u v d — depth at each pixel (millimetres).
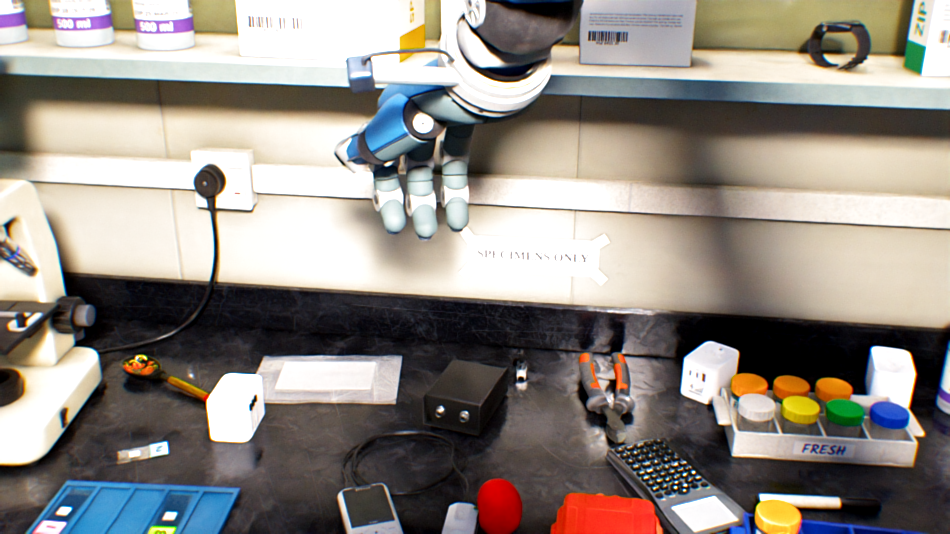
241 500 1024
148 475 1065
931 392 1259
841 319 1306
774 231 1272
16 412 1094
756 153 1235
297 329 1405
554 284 1343
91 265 1433
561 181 1265
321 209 1348
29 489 1038
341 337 1393
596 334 1343
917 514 1013
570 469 1084
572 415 1195
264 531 975
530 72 691
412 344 1374
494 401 1187
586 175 1277
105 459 1093
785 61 1121
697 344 1328
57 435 1111
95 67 1095
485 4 623
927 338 1280
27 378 1169
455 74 692
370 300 1371
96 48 1156
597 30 1072
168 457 1098
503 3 616
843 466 1096
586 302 1347
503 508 942
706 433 1159
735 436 1102
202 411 1194
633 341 1340
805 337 1303
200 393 1213
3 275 1154
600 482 1061
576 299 1348
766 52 1181
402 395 1237
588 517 924
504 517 941
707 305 1324
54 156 1352
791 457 1106
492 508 942
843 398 1135
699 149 1243
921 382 1284
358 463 1091
